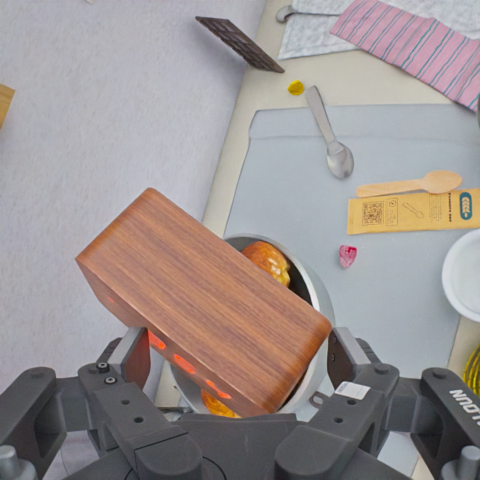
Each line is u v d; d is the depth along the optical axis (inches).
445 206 13.50
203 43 19.74
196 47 19.44
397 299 14.02
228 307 5.96
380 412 3.93
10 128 13.40
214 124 21.17
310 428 3.23
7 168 13.56
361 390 3.93
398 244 14.52
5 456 2.96
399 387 4.63
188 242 6.33
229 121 21.97
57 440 4.36
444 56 14.74
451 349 12.33
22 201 14.20
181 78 19.07
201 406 16.03
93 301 17.13
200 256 6.25
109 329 17.92
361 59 17.48
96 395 3.82
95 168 16.40
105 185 16.88
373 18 17.24
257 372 5.59
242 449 3.39
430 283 13.38
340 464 2.91
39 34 13.52
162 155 18.94
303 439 3.05
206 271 6.16
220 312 5.91
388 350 13.75
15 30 12.78
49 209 15.09
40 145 14.42
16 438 3.41
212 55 20.32
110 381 4.45
